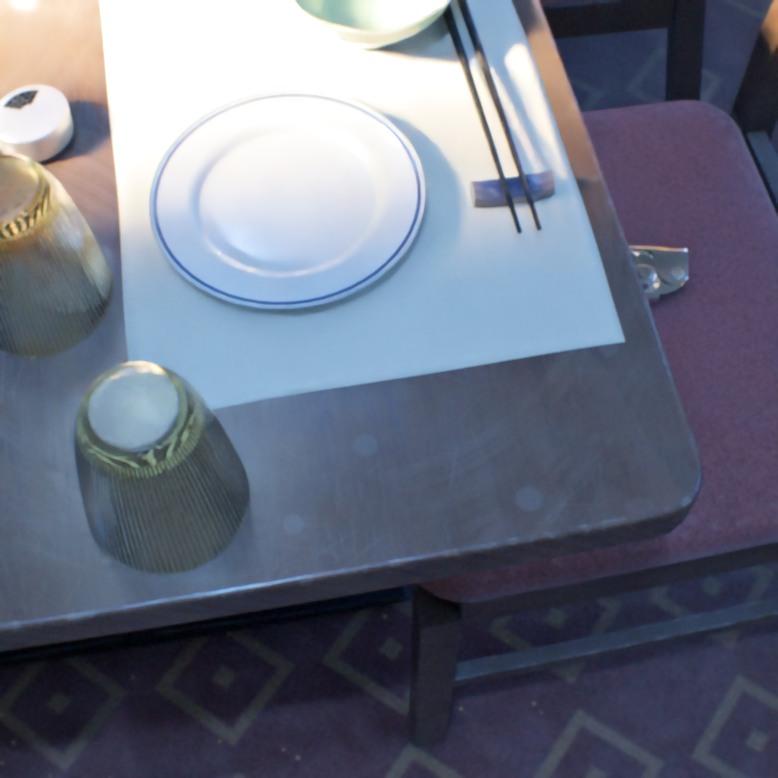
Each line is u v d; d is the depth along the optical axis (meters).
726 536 0.950
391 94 0.793
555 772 1.286
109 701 1.327
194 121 0.783
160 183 0.741
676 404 0.681
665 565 0.971
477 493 0.656
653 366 0.693
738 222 1.080
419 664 1.051
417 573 0.650
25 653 1.319
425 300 0.715
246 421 0.678
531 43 0.815
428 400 0.684
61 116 0.757
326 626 1.369
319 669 1.345
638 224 1.076
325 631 1.366
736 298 1.039
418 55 0.810
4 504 0.655
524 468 0.663
